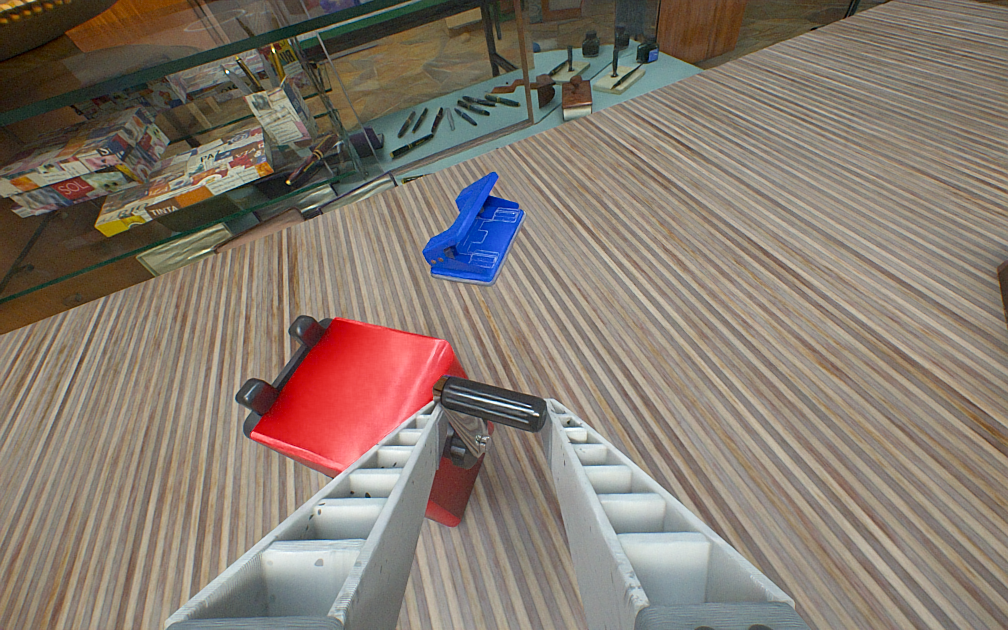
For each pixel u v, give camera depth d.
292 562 0.065
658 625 0.051
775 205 0.377
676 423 0.262
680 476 0.242
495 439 0.275
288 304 0.398
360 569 0.061
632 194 0.422
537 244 0.395
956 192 0.351
